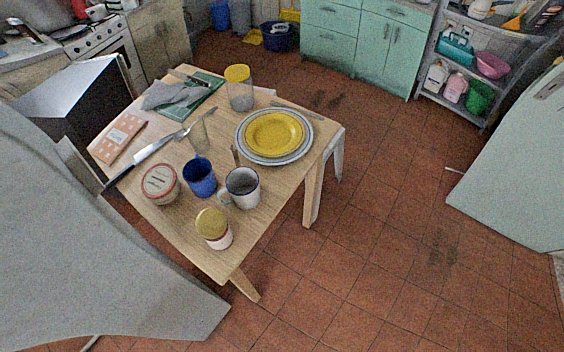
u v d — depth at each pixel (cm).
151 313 55.7
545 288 110.5
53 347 97.8
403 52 169.3
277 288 124.0
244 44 259.5
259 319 114.8
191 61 238.8
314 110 195.5
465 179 125.5
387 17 155.6
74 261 29.4
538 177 92.3
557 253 117.7
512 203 111.5
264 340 108.5
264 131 81.1
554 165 84.8
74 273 29.9
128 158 77.4
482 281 116.0
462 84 170.6
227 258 59.5
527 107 76.9
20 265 23.0
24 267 23.4
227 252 60.4
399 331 107.2
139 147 80.0
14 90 110.8
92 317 36.1
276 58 239.7
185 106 89.3
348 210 148.2
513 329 99.7
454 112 198.9
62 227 26.0
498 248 126.6
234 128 83.3
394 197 152.3
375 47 180.9
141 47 175.3
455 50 151.9
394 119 190.7
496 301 108.1
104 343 99.1
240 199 62.0
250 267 130.4
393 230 140.2
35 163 20.5
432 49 160.9
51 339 30.6
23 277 23.8
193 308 78.5
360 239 138.0
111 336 101.5
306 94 206.6
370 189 155.9
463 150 173.7
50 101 95.6
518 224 117.4
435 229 138.8
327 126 83.2
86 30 128.8
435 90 191.9
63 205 25.3
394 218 144.4
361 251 134.1
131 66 177.8
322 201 151.9
